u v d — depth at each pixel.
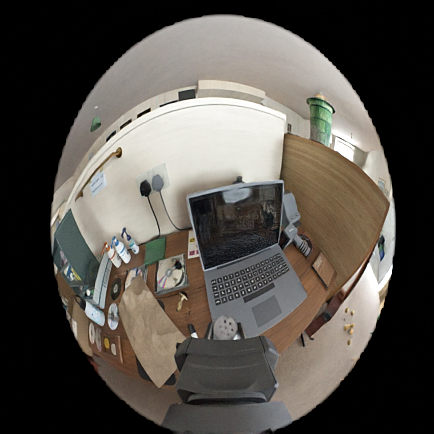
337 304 0.277
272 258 0.369
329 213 0.319
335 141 1.823
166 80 0.766
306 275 0.306
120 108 0.606
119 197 0.308
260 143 0.434
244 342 0.078
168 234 0.529
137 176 0.298
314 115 0.263
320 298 0.225
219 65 0.720
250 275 0.334
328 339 0.332
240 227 0.328
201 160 0.401
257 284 0.310
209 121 0.319
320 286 0.255
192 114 0.281
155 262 0.389
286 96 1.401
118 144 0.196
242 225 0.327
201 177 0.442
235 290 0.304
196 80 1.122
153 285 0.324
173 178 0.395
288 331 0.196
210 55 0.443
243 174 0.504
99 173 0.187
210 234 0.309
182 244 0.466
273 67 0.529
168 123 0.266
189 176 0.419
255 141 0.423
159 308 0.262
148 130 0.243
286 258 0.360
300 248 0.370
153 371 0.104
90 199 0.193
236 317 0.248
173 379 0.108
